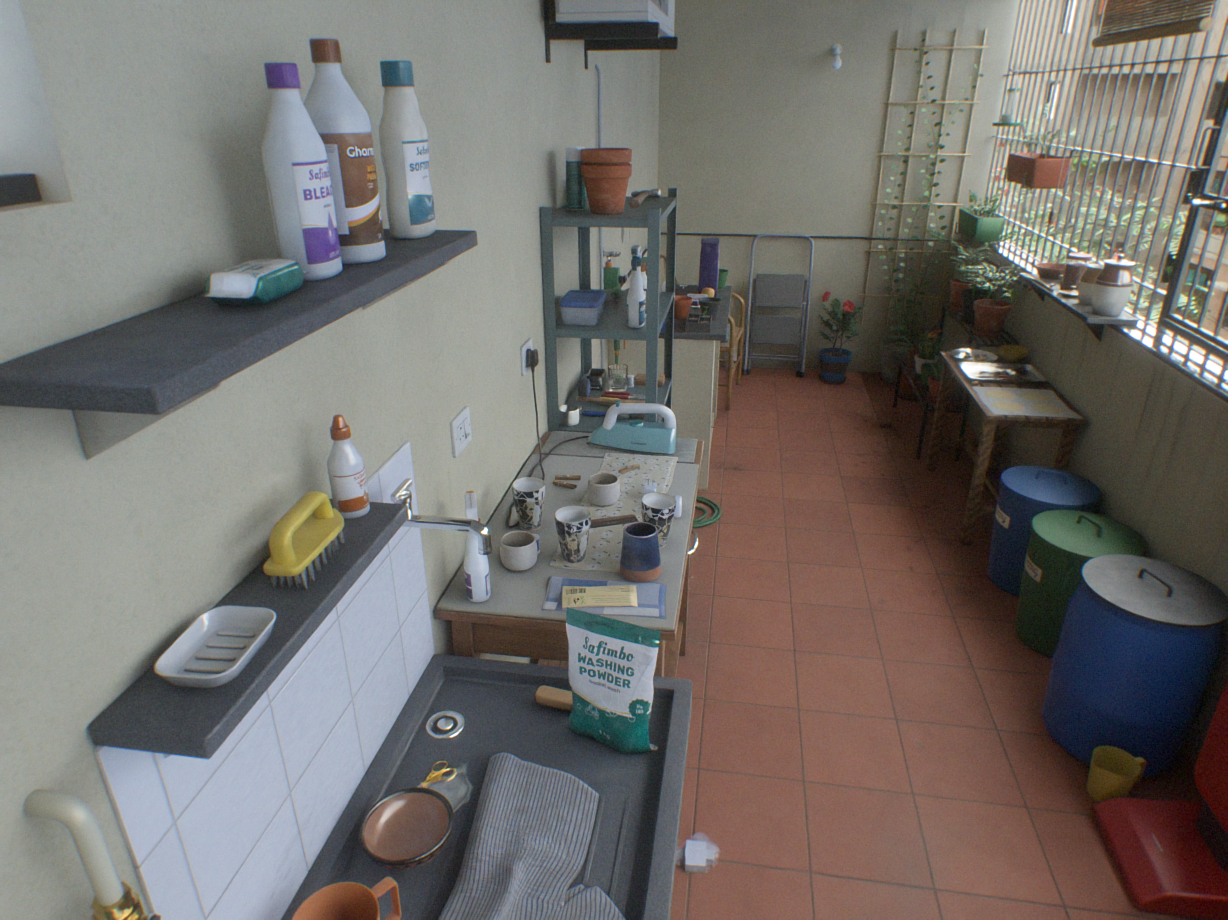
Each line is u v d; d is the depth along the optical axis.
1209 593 2.196
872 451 4.427
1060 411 3.242
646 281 2.611
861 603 3.099
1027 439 3.833
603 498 2.093
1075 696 2.300
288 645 0.905
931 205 5.171
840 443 4.531
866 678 2.699
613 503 2.116
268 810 1.111
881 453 4.402
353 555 1.078
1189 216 2.707
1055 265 3.733
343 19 1.193
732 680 2.693
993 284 4.500
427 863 1.282
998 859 2.057
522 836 1.310
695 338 3.681
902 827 2.148
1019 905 1.940
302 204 0.923
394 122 1.176
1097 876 2.011
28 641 0.717
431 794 1.335
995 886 1.987
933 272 5.302
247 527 1.033
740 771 2.329
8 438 0.685
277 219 0.932
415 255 1.120
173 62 0.851
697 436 3.887
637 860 1.286
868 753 2.391
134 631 0.846
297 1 1.072
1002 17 4.730
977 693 2.629
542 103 2.346
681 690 1.609
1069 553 2.610
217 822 0.997
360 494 1.162
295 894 1.200
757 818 2.177
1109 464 2.986
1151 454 2.691
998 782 2.288
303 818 1.208
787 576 3.276
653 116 4.978
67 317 0.737
